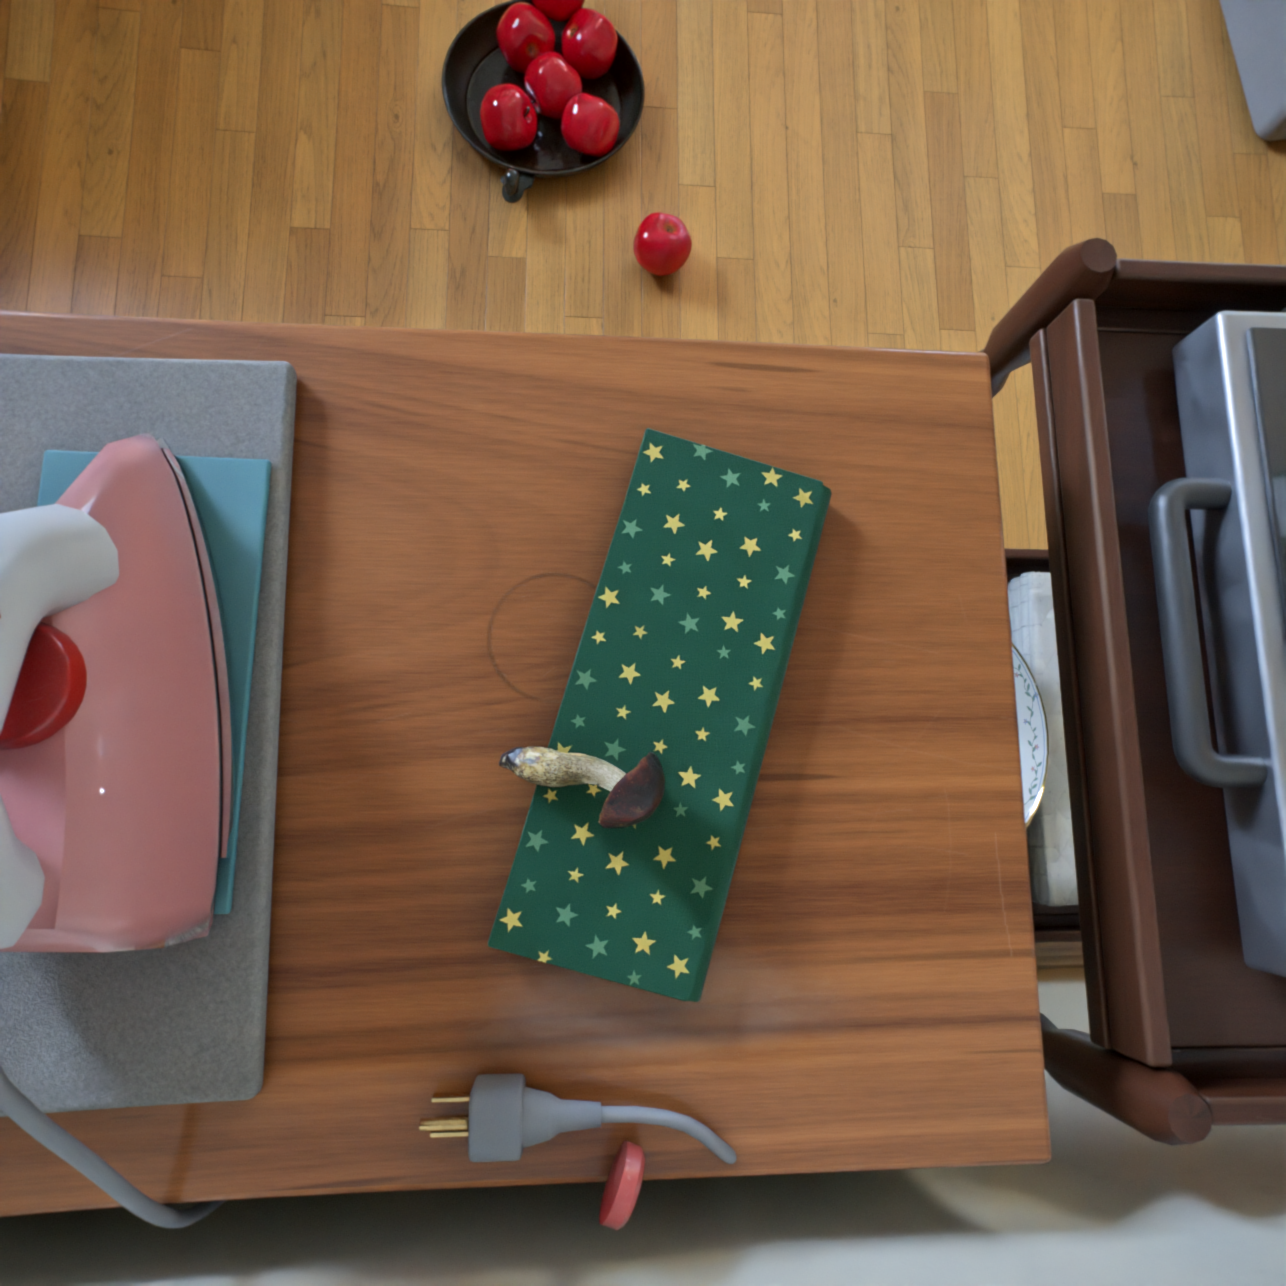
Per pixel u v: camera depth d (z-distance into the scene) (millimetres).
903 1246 371
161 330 394
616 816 333
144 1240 382
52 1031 332
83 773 276
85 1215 407
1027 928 384
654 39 1373
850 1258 361
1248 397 436
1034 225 1378
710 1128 358
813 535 392
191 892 312
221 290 1238
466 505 393
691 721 371
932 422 421
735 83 1373
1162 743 452
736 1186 429
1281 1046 433
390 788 369
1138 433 481
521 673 383
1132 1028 406
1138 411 484
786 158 1358
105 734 282
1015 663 926
